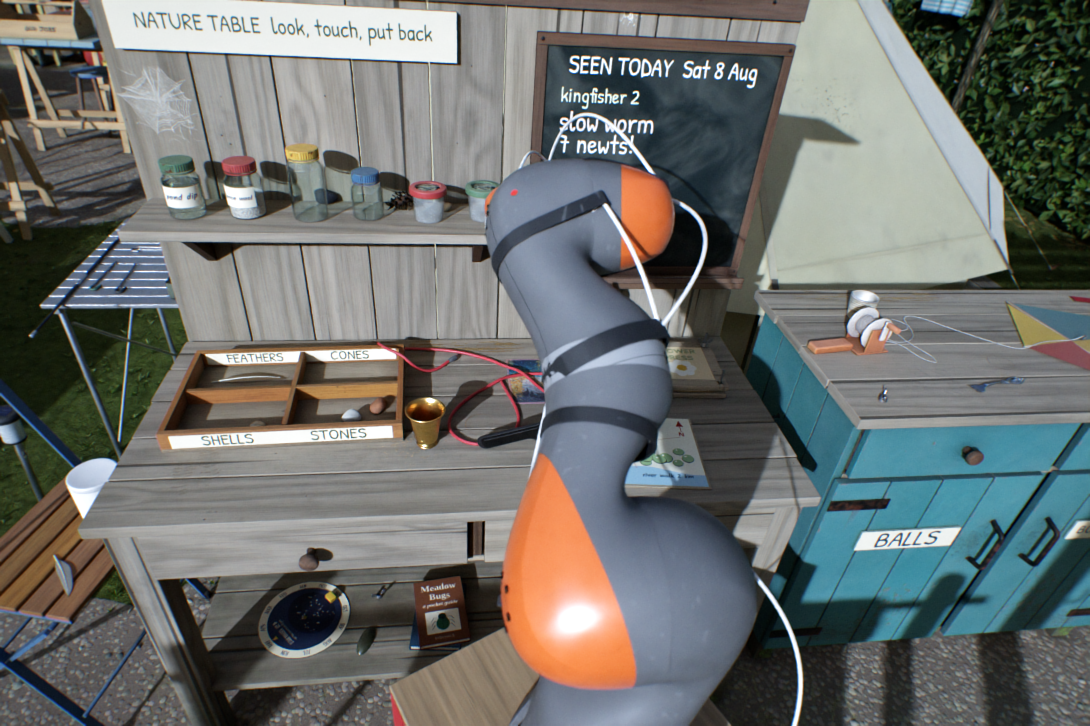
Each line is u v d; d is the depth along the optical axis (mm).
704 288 1539
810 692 1742
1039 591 1708
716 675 616
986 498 1454
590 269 703
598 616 547
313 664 1492
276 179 1345
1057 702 1762
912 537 1496
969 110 5575
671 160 1398
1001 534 1478
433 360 1523
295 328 1550
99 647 1722
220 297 1482
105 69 5000
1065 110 4690
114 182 4330
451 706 888
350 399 1374
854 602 1638
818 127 2735
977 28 5388
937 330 1541
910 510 1448
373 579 1686
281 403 1350
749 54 1288
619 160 1385
